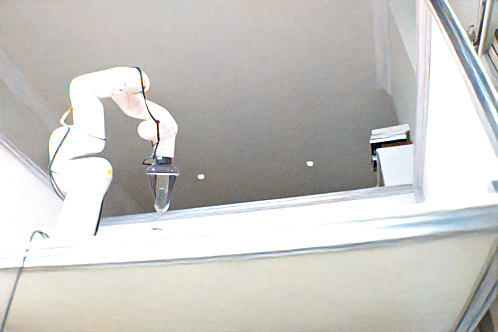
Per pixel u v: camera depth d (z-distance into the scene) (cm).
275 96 420.7
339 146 481.1
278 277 106.2
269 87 411.1
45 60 389.2
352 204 223.9
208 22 352.1
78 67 396.0
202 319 140.8
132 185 562.3
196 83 409.8
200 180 546.7
